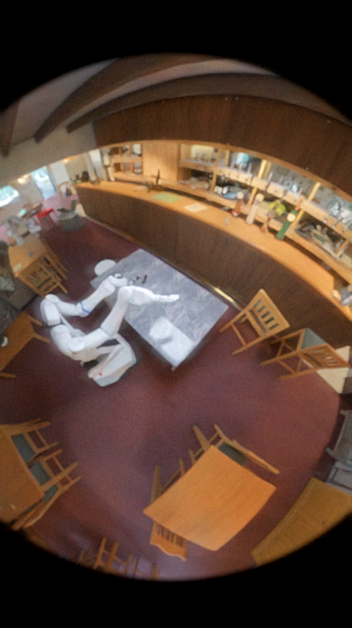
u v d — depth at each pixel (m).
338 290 1.050
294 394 1.573
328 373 1.664
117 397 1.602
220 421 1.481
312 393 1.550
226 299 2.286
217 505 0.587
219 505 0.586
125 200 2.212
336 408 1.383
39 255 1.791
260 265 1.501
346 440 0.970
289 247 1.326
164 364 1.808
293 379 1.673
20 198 4.583
